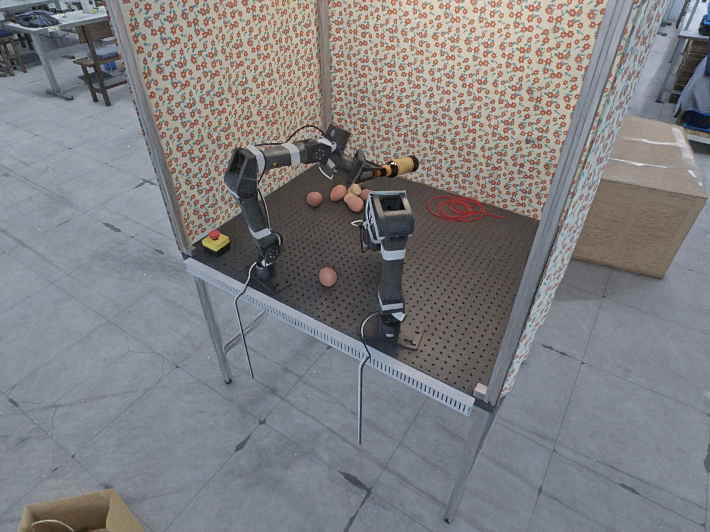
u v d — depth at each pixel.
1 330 2.406
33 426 1.972
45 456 1.867
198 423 1.988
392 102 1.911
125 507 1.502
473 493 1.756
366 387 2.135
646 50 1.083
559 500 1.735
